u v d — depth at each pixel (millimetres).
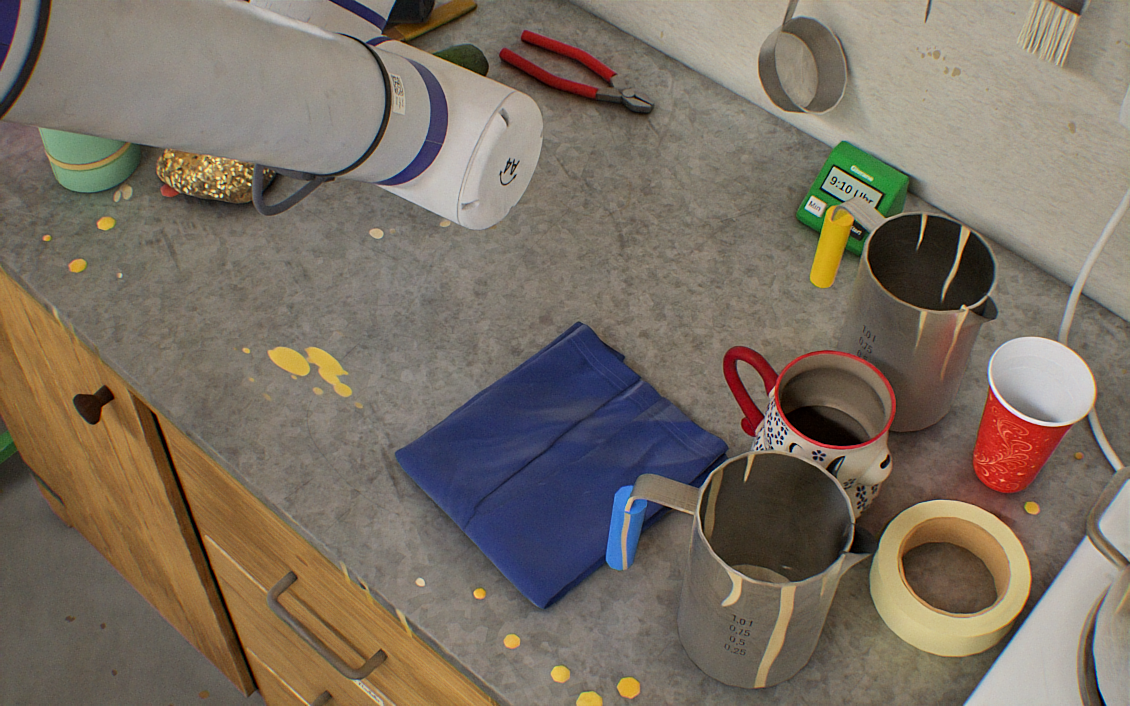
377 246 1190
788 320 1143
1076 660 882
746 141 1277
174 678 1851
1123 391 1099
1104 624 848
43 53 559
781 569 983
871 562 1000
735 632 878
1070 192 1113
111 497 1549
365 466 1050
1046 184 1126
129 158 1231
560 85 1310
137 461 1349
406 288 1161
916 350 991
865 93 1207
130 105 628
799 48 1192
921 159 1208
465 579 990
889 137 1219
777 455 885
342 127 792
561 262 1180
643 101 1297
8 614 1905
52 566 1956
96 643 1881
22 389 1548
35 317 1298
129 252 1185
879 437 925
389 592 983
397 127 846
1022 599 947
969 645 940
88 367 1265
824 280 1111
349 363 1111
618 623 969
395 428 1072
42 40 535
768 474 903
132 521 1546
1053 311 1152
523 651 955
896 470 1051
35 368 1432
